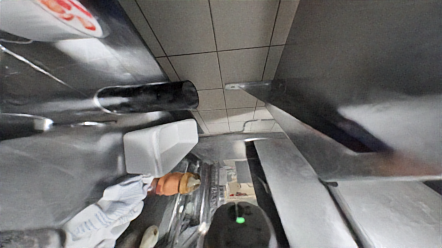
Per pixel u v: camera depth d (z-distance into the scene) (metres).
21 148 0.123
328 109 0.150
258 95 0.252
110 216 0.170
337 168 0.148
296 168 0.425
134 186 0.220
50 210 0.135
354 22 0.109
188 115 0.455
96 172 0.185
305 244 0.264
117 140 0.226
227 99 0.403
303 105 0.194
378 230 0.273
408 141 0.085
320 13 0.144
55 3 0.099
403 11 0.080
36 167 0.130
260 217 0.099
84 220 0.155
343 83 0.127
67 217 0.148
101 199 0.185
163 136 0.376
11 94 0.121
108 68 0.226
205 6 0.191
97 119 0.196
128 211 0.199
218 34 0.227
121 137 0.235
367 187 0.352
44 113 0.141
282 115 0.282
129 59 0.248
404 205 0.308
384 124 0.097
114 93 0.195
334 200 0.331
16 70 0.125
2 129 0.113
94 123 0.167
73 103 0.168
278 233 0.591
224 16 0.203
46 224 0.132
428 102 0.074
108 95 0.195
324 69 0.148
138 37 0.214
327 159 0.162
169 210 0.487
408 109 0.083
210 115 0.493
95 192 0.181
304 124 0.152
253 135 0.603
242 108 0.455
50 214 0.136
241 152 0.802
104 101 0.196
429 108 0.074
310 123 0.150
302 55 0.185
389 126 0.094
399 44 0.083
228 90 0.364
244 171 1.345
